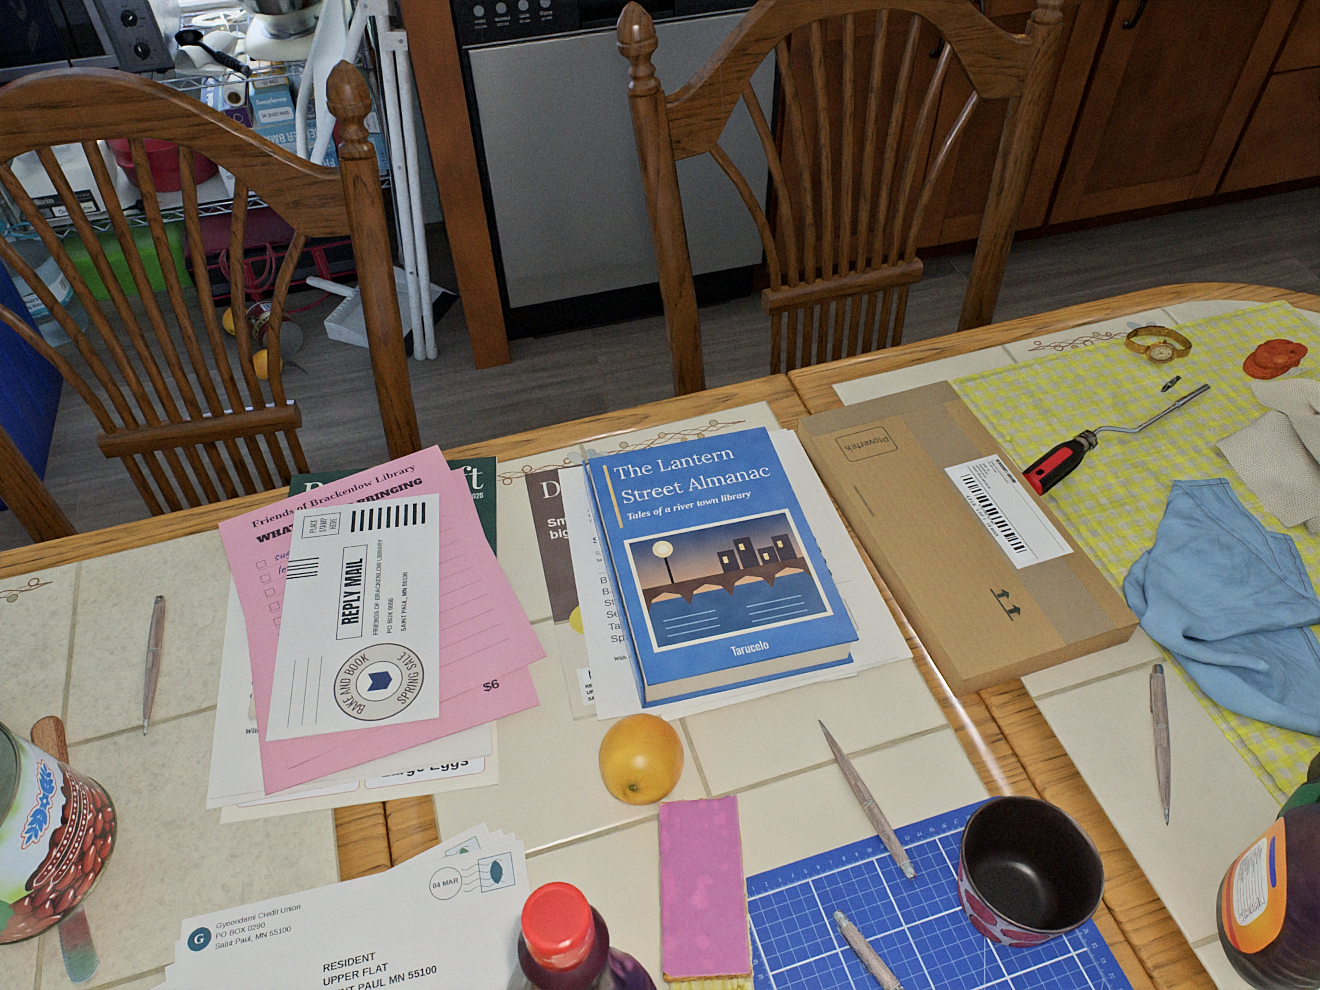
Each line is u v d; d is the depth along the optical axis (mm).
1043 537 870
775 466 916
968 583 840
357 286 2368
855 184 2140
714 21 1789
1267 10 2086
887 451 945
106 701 817
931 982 658
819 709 798
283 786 751
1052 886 685
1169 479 952
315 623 846
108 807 731
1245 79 2199
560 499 948
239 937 684
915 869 708
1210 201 2582
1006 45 1076
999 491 907
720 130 1040
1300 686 794
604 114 1864
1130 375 1051
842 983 659
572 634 846
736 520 874
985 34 1065
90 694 822
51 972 678
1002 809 674
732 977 625
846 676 811
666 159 1026
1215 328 1099
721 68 1002
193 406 1039
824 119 1071
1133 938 678
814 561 842
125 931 695
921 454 942
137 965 679
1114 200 2360
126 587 895
